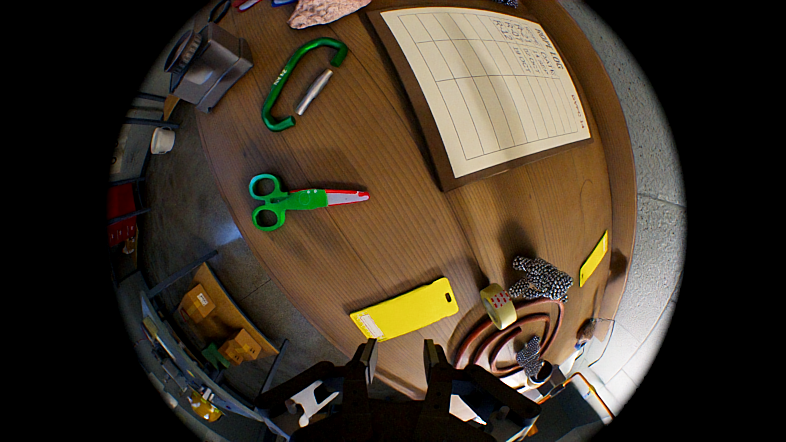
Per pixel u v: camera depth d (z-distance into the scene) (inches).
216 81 3.80
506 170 6.44
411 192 6.89
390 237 7.25
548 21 3.66
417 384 10.06
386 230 7.17
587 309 10.61
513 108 5.78
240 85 5.02
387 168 6.62
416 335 8.63
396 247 7.36
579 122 5.90
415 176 6.76
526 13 4.22
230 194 6.30
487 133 6.02
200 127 5.16
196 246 40.15
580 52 3.60
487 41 4.89
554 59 4.90
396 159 6.57
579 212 7.71
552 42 4.50
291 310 47.24
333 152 6.34
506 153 6.24
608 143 6.04
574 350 13.12
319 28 4.72
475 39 4.88
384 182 6.74
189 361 13.59
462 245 7.54
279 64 5.07
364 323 8.13
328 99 5.81
